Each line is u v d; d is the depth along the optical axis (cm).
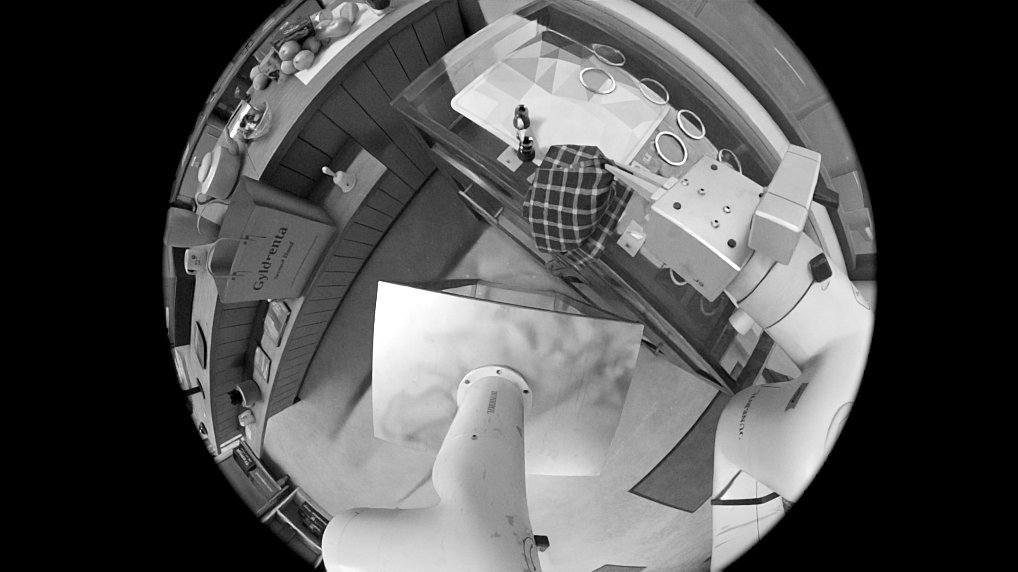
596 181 23.7
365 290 127.6
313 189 59.9
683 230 13.0
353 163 60.0
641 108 34.0
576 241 32.2
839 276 5.8
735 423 10.5
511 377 33.8
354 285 127.7
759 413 8.4
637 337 34.9
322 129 48.9
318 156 54.2
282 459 124.2
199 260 32.4
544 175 30.6
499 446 18.3
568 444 34.6
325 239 57.7
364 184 59.8
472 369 34.9
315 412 125.8
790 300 8.3
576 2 34.6
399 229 128.3
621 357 34.9
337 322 127.2
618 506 124.3
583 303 65.9
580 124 33.9
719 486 10.3
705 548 120.4
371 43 37.7
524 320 35.0
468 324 35.0
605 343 34.9
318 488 123.8
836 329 5.4
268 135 36.5
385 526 8.6
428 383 34.8
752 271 10.5
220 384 44.4
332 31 32.4
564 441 34.6
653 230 16.0
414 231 128.3
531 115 34.0
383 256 128.0
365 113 58.6
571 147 32.7
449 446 18.1
